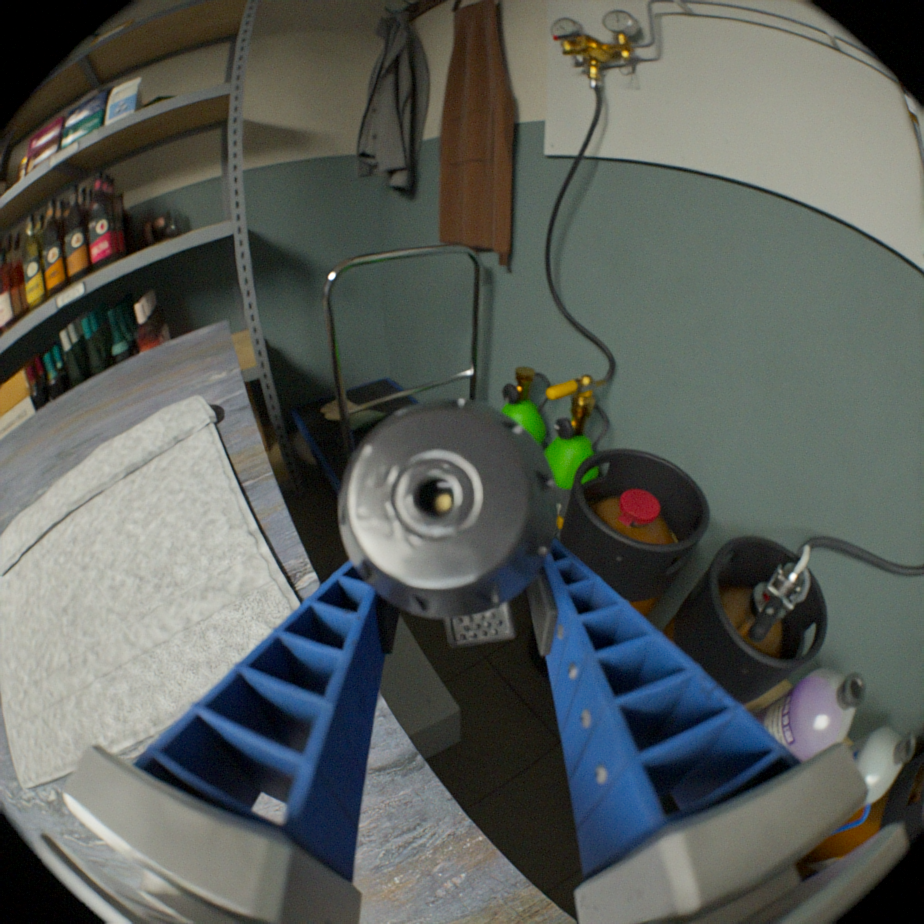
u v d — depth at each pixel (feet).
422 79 2.526
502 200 2.585
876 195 0.612
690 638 1.590
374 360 5.806
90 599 0.589
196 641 0.587
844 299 1.126
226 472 0.978
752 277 1.547
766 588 1.317
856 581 1.446
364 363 5.729
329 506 4.457
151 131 1.664
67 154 0.789
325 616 0.198
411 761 0.488
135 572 0.681
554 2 1.120
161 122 1.589
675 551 1.687
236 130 1.886
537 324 3.113
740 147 1.131
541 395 3.425
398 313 5.074
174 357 1.759
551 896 1.441
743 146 1.113
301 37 2.039
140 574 0.680
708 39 0.713
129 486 0.909
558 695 0.202
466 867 0.346
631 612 0.197
